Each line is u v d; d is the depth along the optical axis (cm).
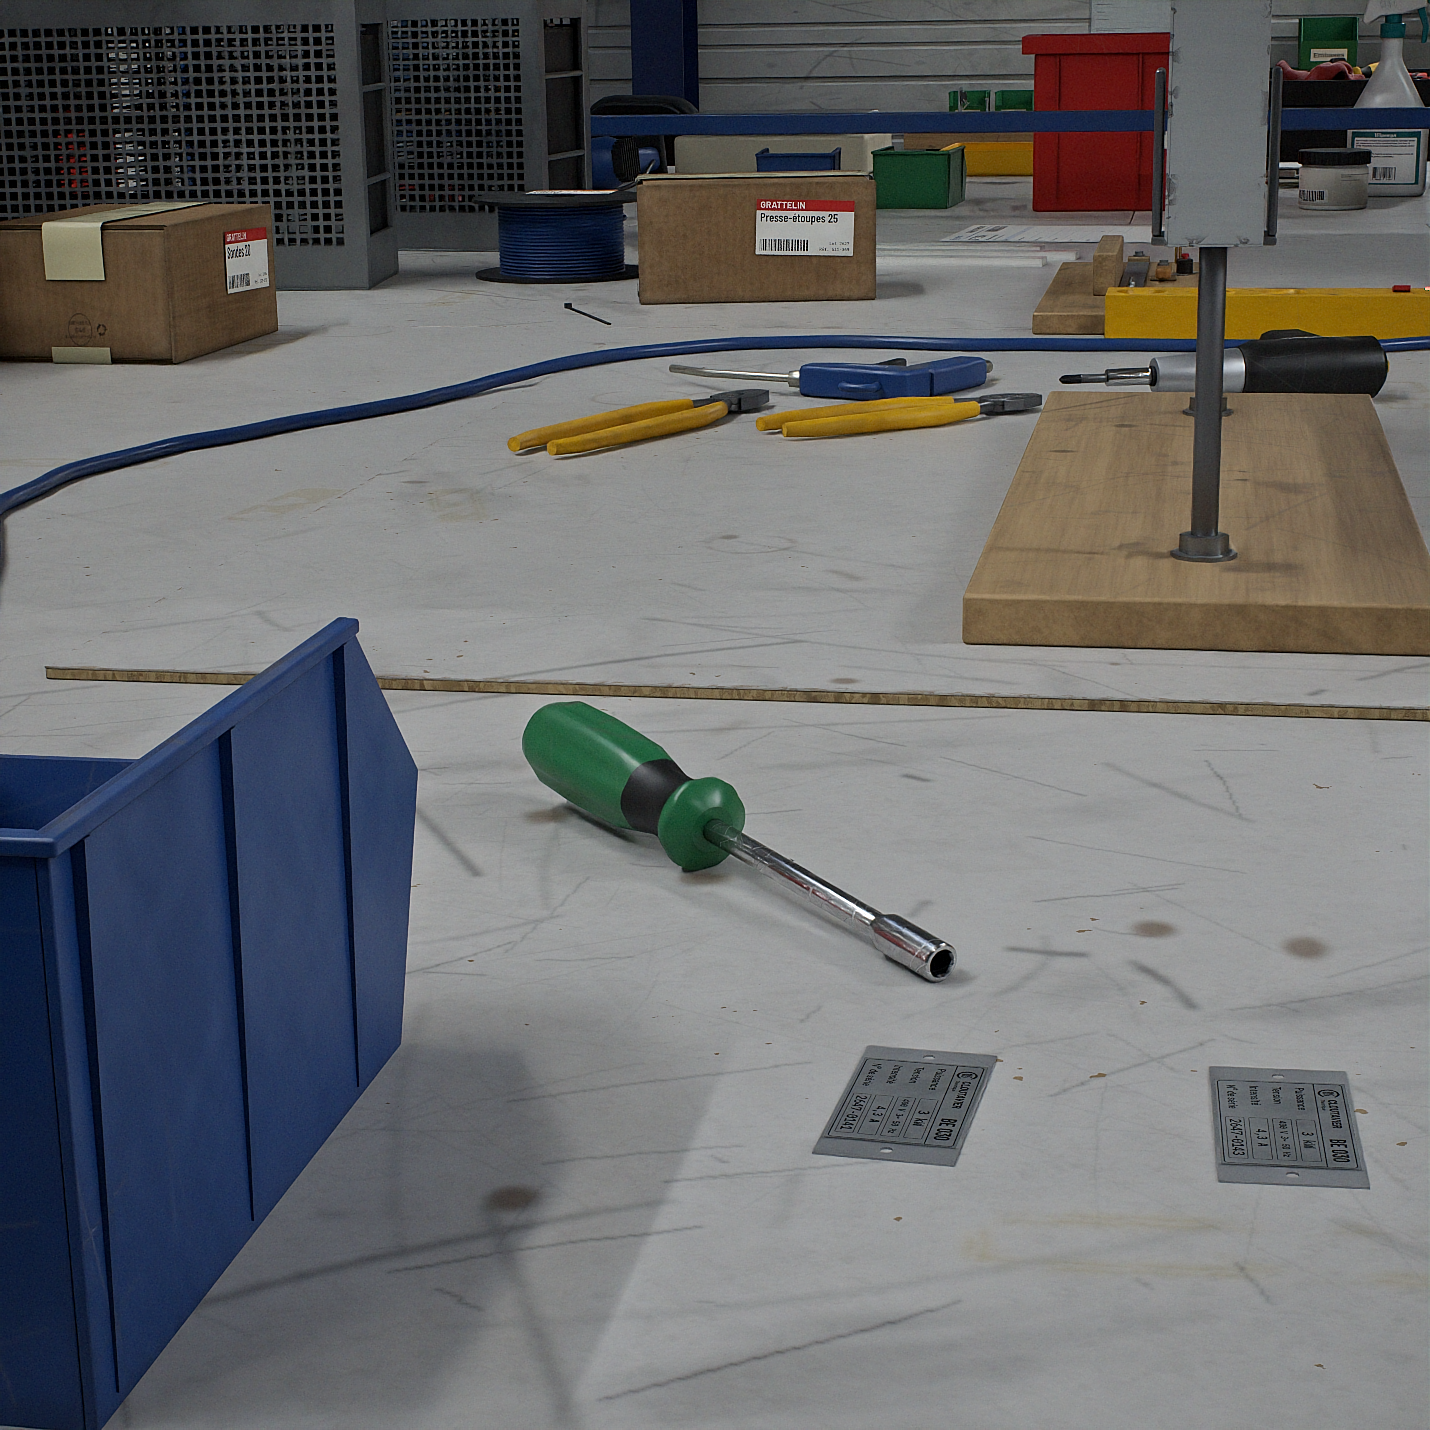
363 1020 68.5
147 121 259.1
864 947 78.6
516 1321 56.7
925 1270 58.6
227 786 58.0
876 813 91.5
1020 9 707.2
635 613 119.3
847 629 115.6
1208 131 107.6
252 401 189.5
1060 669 108.1
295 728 62.6
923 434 166.5
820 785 94.8
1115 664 108.7
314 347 218.9
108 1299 52.7
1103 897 82.6
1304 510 128.6
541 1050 71.3
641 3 701.6
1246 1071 69.0
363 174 259.4
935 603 120.2
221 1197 58.8
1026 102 705.0
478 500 147.0
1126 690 104.7
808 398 182.3
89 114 259.2
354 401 188.7
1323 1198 61.8
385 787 69.7
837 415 169.8
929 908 81.9
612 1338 55.9
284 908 62.2
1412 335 205.7
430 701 107.2
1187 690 104.5
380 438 172.4
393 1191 63.0
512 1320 56.7
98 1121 51.7
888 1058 70.2
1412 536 122.1
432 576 127.7
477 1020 73.5
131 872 53.2
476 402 187.2
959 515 140.4
